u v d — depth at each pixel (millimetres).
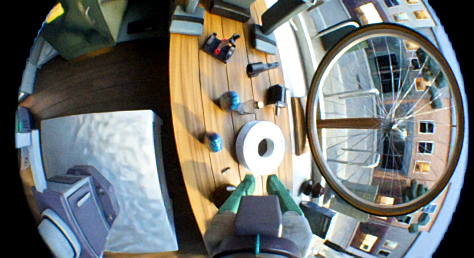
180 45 311
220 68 376
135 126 314
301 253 67
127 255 522
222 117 385
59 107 311
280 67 501
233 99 307
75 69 365
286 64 522
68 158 174
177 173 811
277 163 419
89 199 157
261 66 338
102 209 205
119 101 607
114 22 372
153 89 720
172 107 315
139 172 318
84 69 419
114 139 279
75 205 97
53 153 126
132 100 653
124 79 611
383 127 248
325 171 475
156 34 623
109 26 335
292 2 268
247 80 424
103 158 257
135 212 299
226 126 392
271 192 170
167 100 771
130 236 273
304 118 551
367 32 222
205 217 359
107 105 562
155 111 735
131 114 306
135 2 475
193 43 330
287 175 532
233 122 403
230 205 138
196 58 338
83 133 216
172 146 796
